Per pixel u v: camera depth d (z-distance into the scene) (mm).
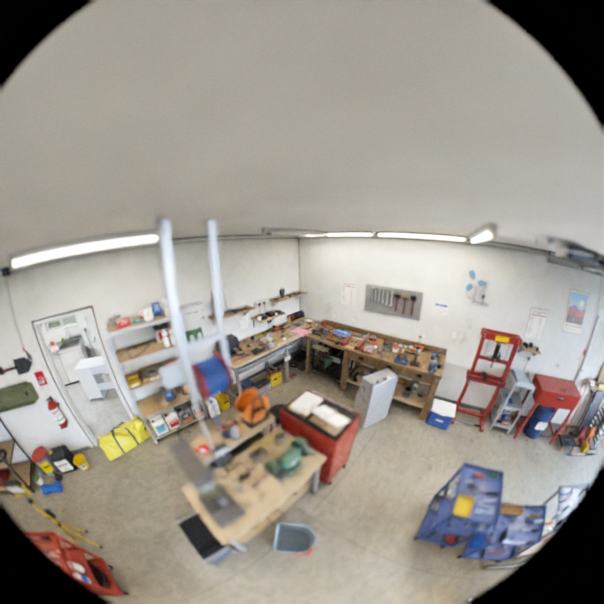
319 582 575
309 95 166
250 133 256
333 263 3790
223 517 835
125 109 125
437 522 664
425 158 294
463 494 705
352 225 1896
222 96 157
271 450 1512
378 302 3302
